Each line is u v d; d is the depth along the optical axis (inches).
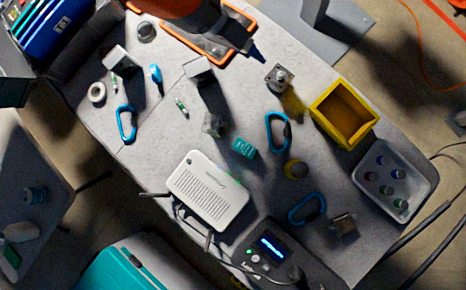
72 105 33.63
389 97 57.03
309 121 30.18
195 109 31.67
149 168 31.91
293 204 29.89
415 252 54.34
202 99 31.65
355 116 29.44
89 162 64.06
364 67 58.01
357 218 28.99
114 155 32.34
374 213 28.79
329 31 58.83
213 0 19.77
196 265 59.82
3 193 41.56
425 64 56.29
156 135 32.03
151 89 32.42
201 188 29.67
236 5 31.86
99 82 33.33
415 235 54.59
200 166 29.81
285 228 29.36
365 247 28.68
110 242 62.39
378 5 58.26
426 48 56.40
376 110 29.44
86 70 33.68
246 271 25.43
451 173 54.29
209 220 29.39
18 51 29.64
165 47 32.54
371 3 58.48
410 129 56.09
